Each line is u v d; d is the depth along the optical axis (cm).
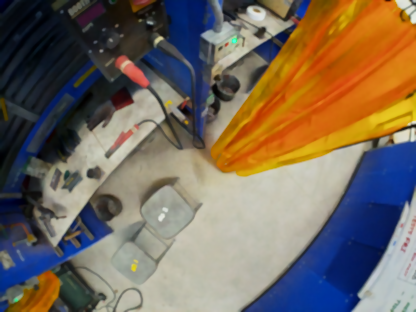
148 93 93.2
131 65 39.9
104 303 139.9
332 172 192.8
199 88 73.2
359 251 107.1
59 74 55.1
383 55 249.2
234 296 166.3
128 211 170.3
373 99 219.6
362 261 95.7
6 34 15.5
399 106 232.2
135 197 172.8
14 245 42.9
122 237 166.1
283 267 174.4
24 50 28.3
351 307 68.8
